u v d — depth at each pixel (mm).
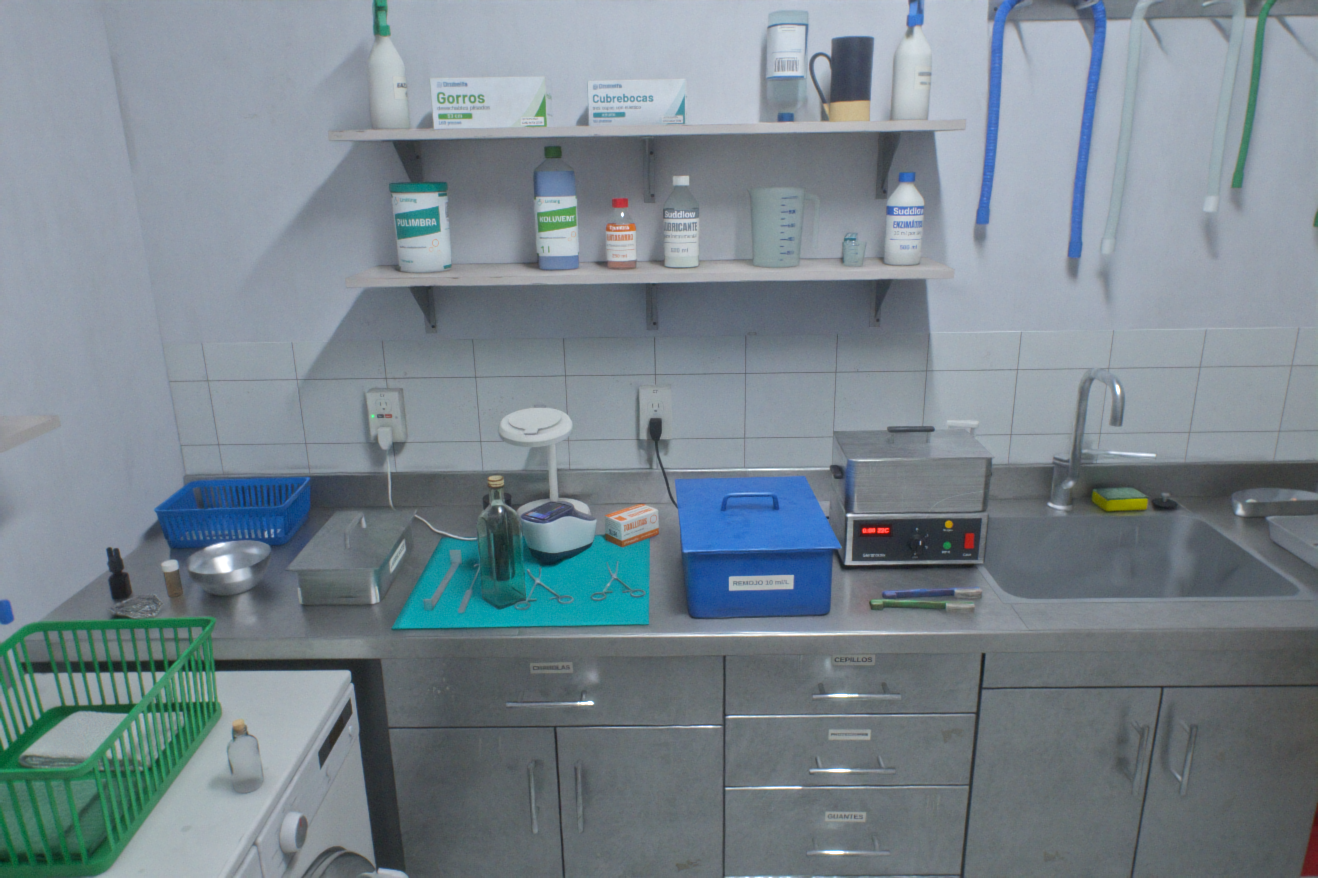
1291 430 2083
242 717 1432
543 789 1688
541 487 2125
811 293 2005
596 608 1641
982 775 1670
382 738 1684
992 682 1613
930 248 1974
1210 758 1655
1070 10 1828
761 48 1859
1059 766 1663
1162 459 2107
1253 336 2021
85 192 1791
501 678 1620
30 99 1640
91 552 1795
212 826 1200
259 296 2018
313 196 1954
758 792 1685
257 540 1929
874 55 1861
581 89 1886
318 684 1518
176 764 1291
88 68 1805
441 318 2029
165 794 1261
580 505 2067
